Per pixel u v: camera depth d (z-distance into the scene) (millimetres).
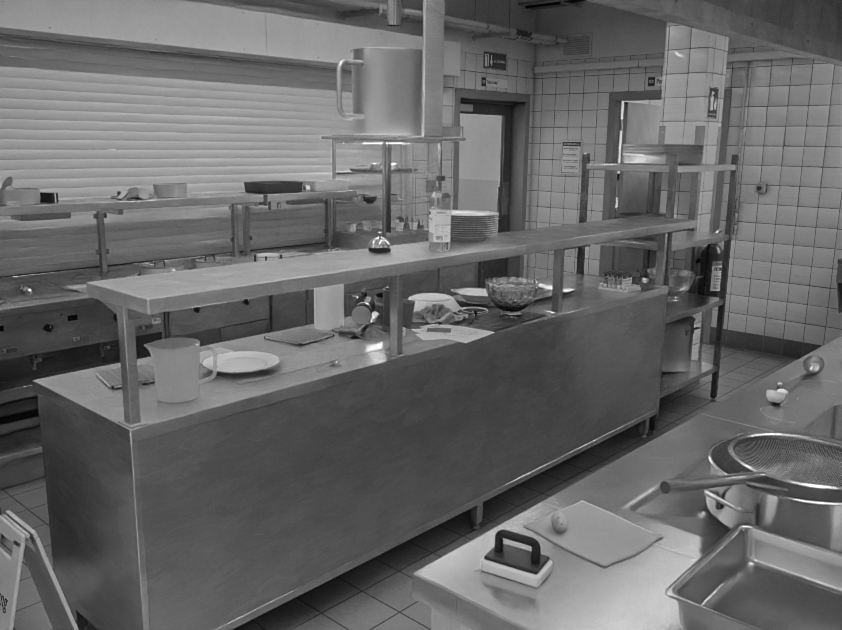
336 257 2736
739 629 1148
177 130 5098
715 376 5271
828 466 1696
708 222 5452
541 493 3883
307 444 2642
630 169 4548
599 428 4119
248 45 5005
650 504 1684
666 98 5294
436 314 3530
